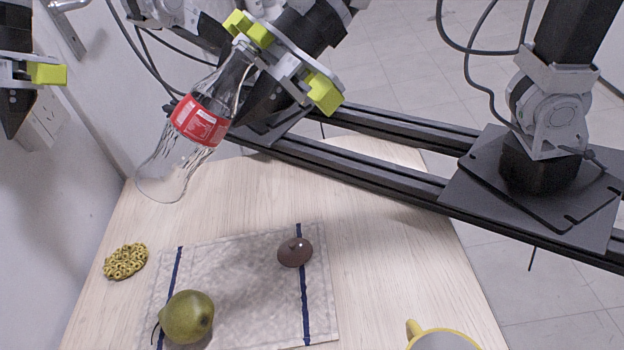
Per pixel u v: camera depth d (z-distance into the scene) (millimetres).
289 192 719
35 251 579
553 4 441
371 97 2252
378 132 779
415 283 544
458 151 697
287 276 584
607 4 394
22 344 529
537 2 2752
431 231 603
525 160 530
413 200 638
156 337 548
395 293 539
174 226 707
